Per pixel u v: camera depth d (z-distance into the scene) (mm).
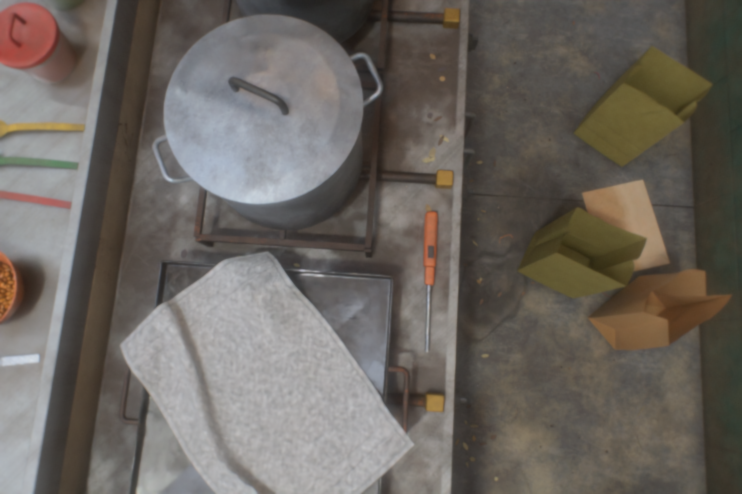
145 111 1048
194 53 733
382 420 826
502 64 1890
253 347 867
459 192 1002
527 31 1912
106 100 912
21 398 828
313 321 875
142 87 1040
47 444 806
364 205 1002
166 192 1016
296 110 701
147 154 1031
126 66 973
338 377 858
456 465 1644
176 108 716
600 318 1636
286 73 711
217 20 1081
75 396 873
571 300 1730
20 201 888
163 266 891
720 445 1563
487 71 1887
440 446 919
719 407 1579
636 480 1624
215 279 887
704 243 1706
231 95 705
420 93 1041
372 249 986
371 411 841
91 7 953
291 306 865
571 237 1649
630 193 1789
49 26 854
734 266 1554
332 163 699
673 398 1666
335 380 858
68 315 840
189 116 709
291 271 888
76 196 861
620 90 1502
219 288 885
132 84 1000
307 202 761
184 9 1088
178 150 708
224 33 736
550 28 1912
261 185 692
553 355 1699
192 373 838
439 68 1048
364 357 868
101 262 929
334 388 855
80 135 908
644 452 1639
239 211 844
